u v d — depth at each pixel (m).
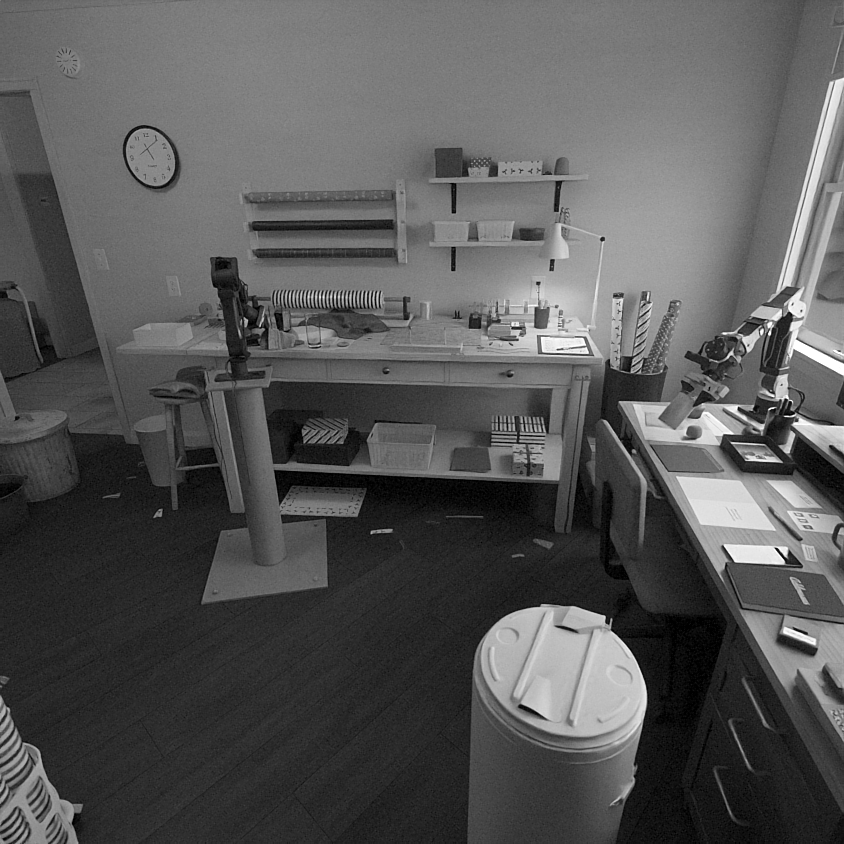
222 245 2.973
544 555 2.428
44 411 3.058
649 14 2.314
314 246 2.909
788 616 1.045
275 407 3.198
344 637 2.004
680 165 2.530
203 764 1.568
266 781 1.519
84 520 2.757
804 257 2.253
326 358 2.330
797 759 0.917
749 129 2.437
